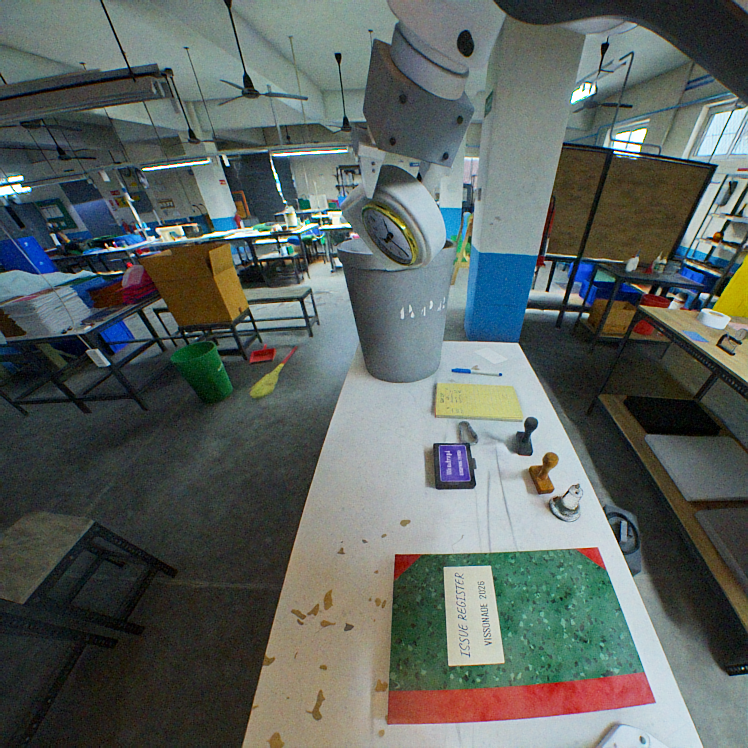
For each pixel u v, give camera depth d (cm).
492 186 194.2
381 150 22.6
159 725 89.1
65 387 197.6
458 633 35.2
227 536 143.9
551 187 193.5
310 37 301.4
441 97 19.5
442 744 28.7
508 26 133.2
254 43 275.5
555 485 54.1
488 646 34.1
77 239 729.0
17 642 102.4
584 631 34.9
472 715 29.1
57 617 110.8
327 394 231.1
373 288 57.1
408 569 41.0
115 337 297.4
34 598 73.7
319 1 236.2
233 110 503.0
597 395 202.8
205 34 206.9
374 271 54.1
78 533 86.5
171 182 672.6
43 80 105.1
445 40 15.8
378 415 67.6
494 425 65.6
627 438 171.4
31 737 74.1
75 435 198.5
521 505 51.0
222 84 421.4
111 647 103.7
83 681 95.7
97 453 184.8
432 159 24.5
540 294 338.4
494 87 157.0
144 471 173.6
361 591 40.6
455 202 645.6
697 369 280.7
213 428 203.2
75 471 172.5
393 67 18.1
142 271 209.8
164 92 120.0
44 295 161.8
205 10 202.7
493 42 17.0
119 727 87.4
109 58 293.5
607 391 241.9
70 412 219.9
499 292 255.9
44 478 167.7
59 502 154.6
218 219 644.2
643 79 378.4
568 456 59.3
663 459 154.7
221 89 442.7
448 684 31.3
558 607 37.2
